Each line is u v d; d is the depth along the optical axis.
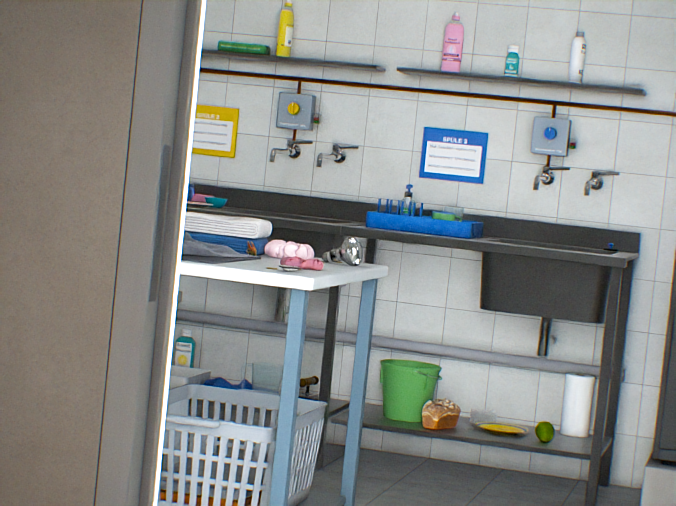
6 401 2.227
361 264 4.646
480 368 6.730
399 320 6.805
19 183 2.213
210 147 6.972
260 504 4.159
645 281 6.560
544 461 6.679
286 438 3.984
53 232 2.204
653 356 6.562
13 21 2.208
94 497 2.201
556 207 6.636
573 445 6.251
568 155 6.619
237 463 4.132
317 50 6.855
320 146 6.864
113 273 2.185
